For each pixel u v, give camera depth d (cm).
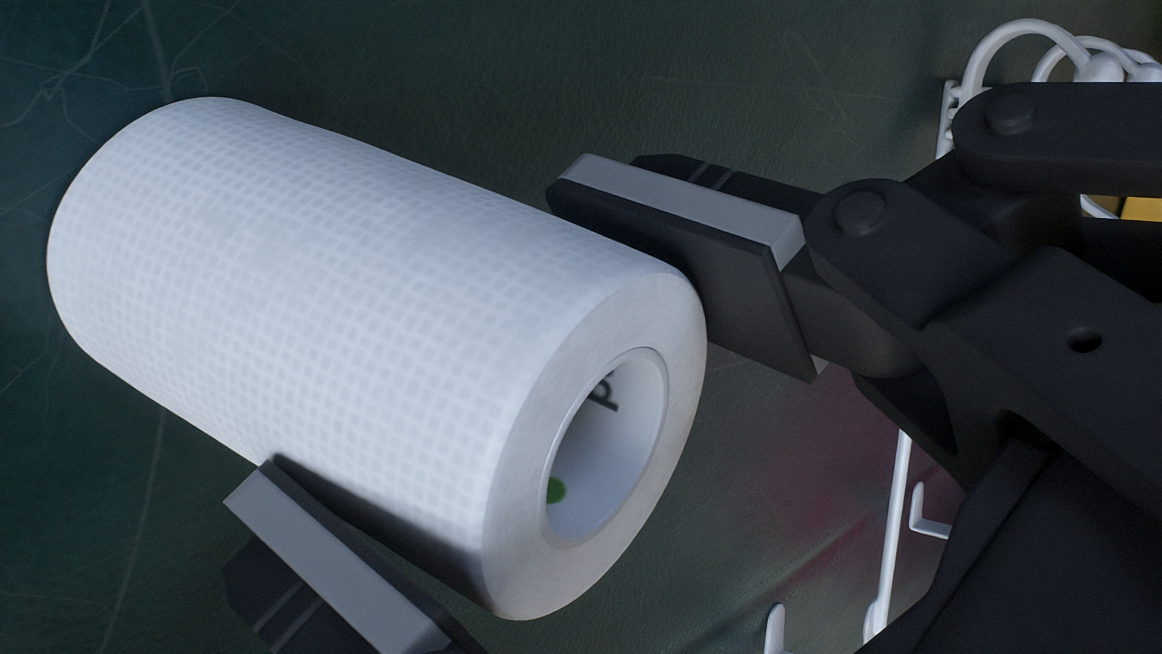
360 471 11.3
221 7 14.8
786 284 11.7
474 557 10.8
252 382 12.1
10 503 14.9
